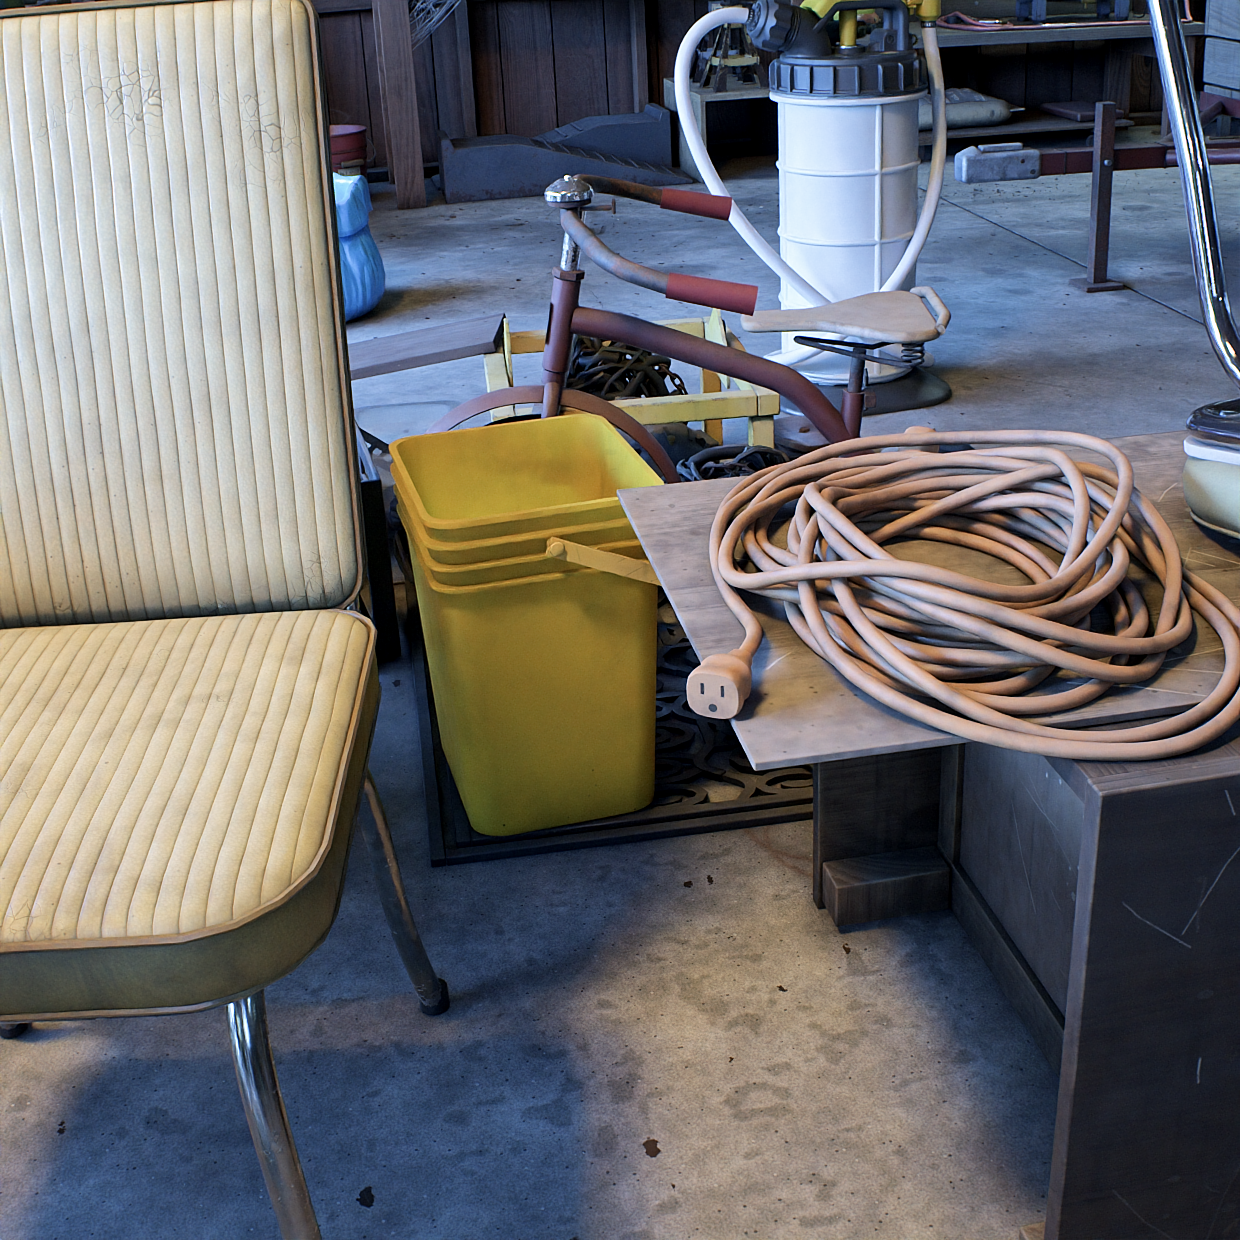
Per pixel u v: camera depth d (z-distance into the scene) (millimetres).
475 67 5592
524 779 1658
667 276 1649
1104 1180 1014
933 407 2968
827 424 1959
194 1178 1264
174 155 1076
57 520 1130
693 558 1209
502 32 5559
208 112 1071
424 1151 1283
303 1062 1389
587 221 4742
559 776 1668
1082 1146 998
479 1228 1204
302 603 1157
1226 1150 1025
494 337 2557
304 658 1054
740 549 1220
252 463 1126
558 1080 1354
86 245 1086
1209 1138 1017
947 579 1000
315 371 1117
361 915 1588
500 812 1668
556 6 5559
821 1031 1394
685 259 4205
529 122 5699
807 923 1540
